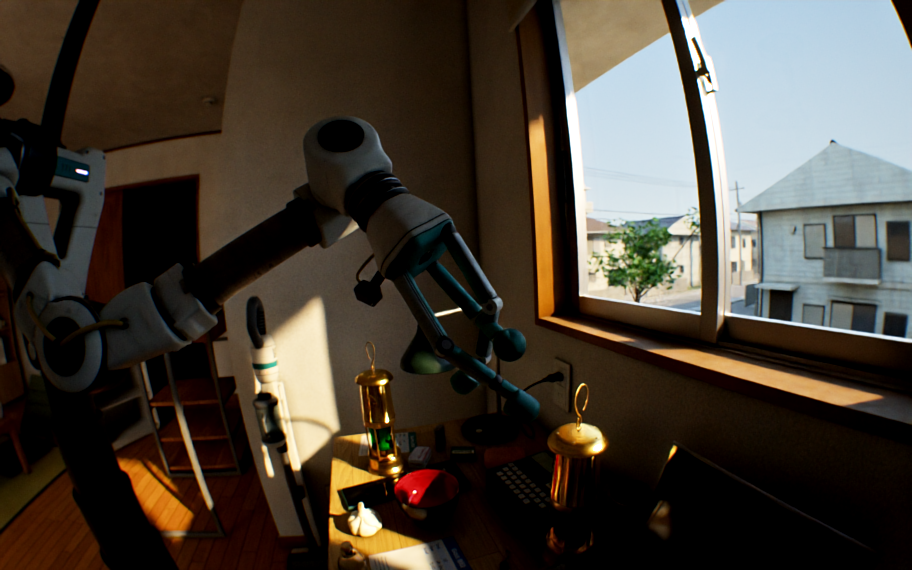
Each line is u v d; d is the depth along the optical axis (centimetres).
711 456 39.9
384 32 113.1
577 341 73.6
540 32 84.9
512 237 101.8
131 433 160.3
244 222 102.2
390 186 30.8
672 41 48.7
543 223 87.1
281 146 104.7
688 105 49.0
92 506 28.7
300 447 110.6
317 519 112.6
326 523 113.8
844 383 26.1
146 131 199.1
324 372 113.2
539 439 81.5
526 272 94.9
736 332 47.6
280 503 107.8
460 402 130.0
